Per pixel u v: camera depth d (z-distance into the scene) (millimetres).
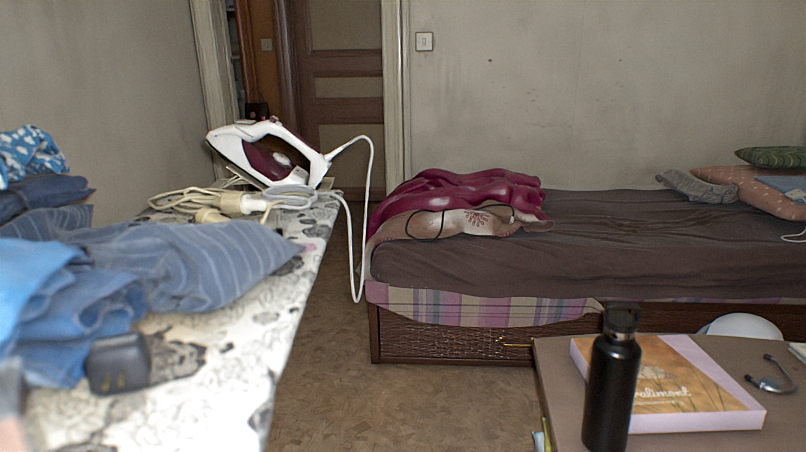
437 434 1488
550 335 1737
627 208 2087
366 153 3668
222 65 2453
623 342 771
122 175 1834
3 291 438
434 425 1524
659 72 2282
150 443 409
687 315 1670
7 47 1344
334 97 3548
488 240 1720
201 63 2399
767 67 2240
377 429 1512
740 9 2171
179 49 2226
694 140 2371
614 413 801
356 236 3089
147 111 1987
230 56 2539
